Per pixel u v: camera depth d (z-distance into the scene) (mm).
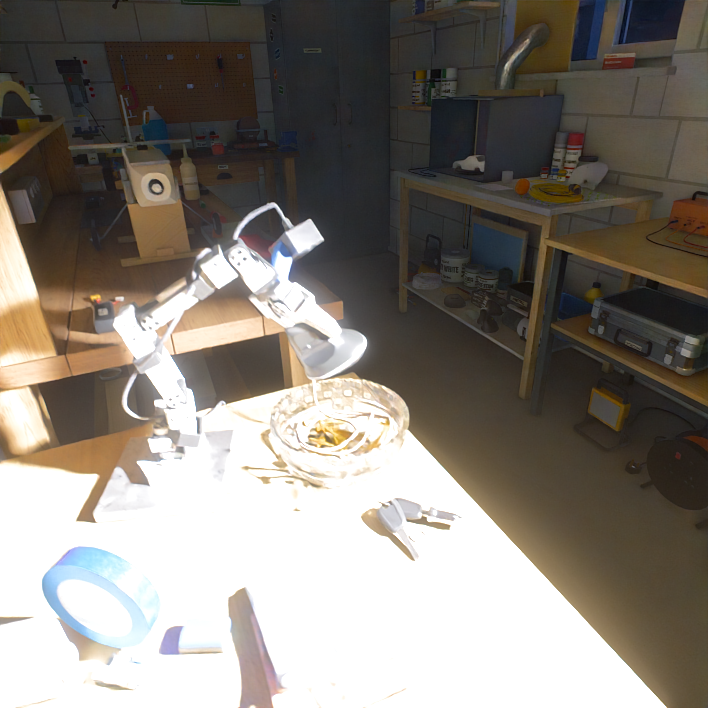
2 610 566
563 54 2394
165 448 714
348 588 558
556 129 2408
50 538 657
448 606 554
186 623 529
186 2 3362
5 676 450
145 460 741
